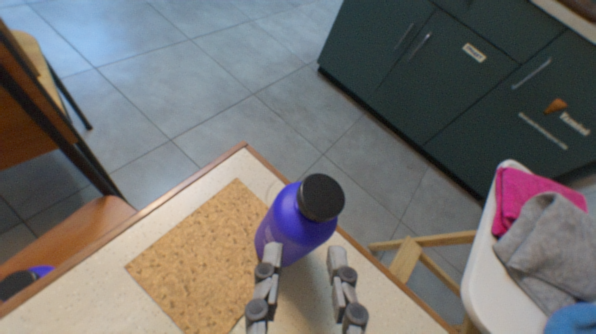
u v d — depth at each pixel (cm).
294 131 143.7
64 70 117.3
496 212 45.7
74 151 43.5
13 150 37.1
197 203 30.9
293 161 132.4
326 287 30.6
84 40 129.7
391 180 148.2
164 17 158.9
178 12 165.5
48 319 21.7
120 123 112.6
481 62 115.5
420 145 157.8
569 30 94.2
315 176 19.7
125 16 148.1
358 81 158.4
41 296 22.3
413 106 146.3
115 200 55.1
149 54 138.8
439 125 143.5
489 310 36.6
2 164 37.1
